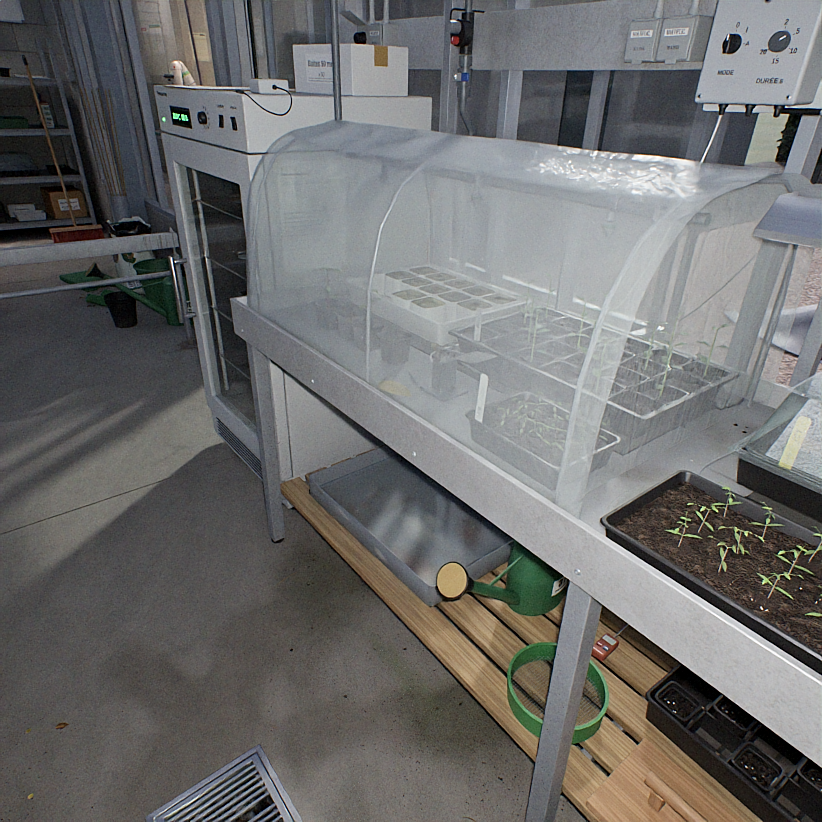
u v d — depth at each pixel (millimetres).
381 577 1600
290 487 1941
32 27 5266
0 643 1647
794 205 844
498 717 1265
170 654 1619
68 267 4711
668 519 868
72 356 3271
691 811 1050
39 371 3100
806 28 1003
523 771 1370
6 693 1519
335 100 1587
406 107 1766
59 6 4854
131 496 2211
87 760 1376
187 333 3402
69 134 5304
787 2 1014
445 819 1280
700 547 821
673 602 744
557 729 1033
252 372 1712
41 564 1904
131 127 4459
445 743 1420
